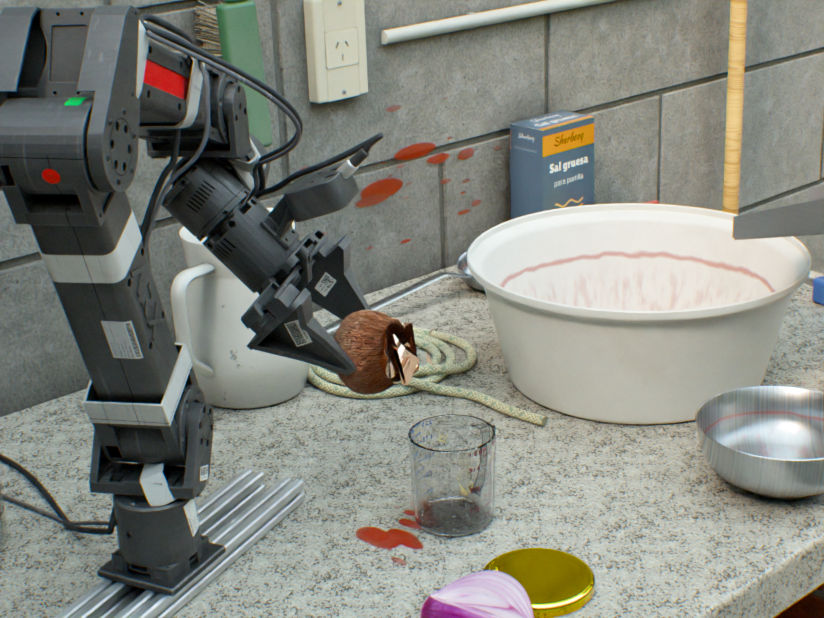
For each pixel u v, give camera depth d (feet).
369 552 3.653
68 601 3.480
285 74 4.980
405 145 5.444
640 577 3.488
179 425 3.325
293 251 3.681
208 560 3.480
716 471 3.810
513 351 4.433
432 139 5.532
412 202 5.544
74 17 2.877
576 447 4.174
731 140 6.650
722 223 4.868
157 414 3.249
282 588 3.504
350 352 3.683
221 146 3.649
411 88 5.393
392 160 5.431
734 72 6.535
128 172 2.858
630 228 4.995
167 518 3.357
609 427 4.292
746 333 4.183
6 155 2.763
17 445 4.326
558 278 4.971
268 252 3.653
